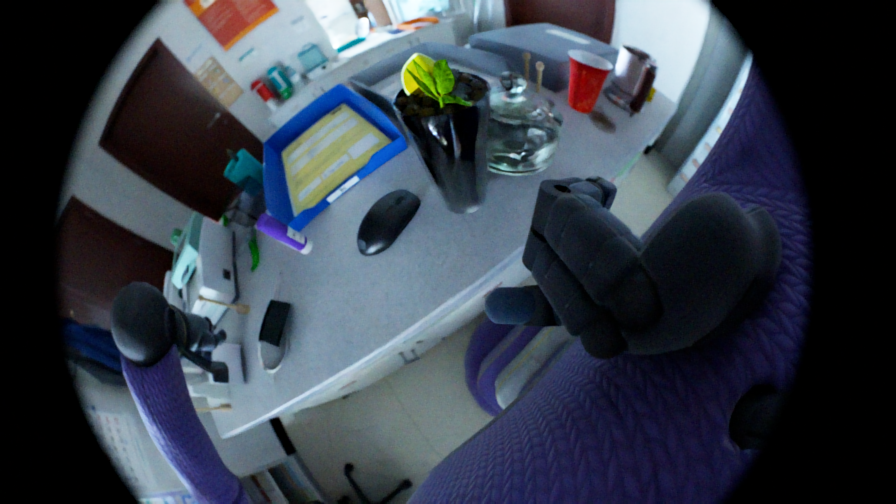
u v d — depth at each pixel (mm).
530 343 523
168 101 457
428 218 276
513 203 257
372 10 2013
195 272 275
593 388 72
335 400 924
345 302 267
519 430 98
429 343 737
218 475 62
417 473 810
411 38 1124
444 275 249
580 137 266
